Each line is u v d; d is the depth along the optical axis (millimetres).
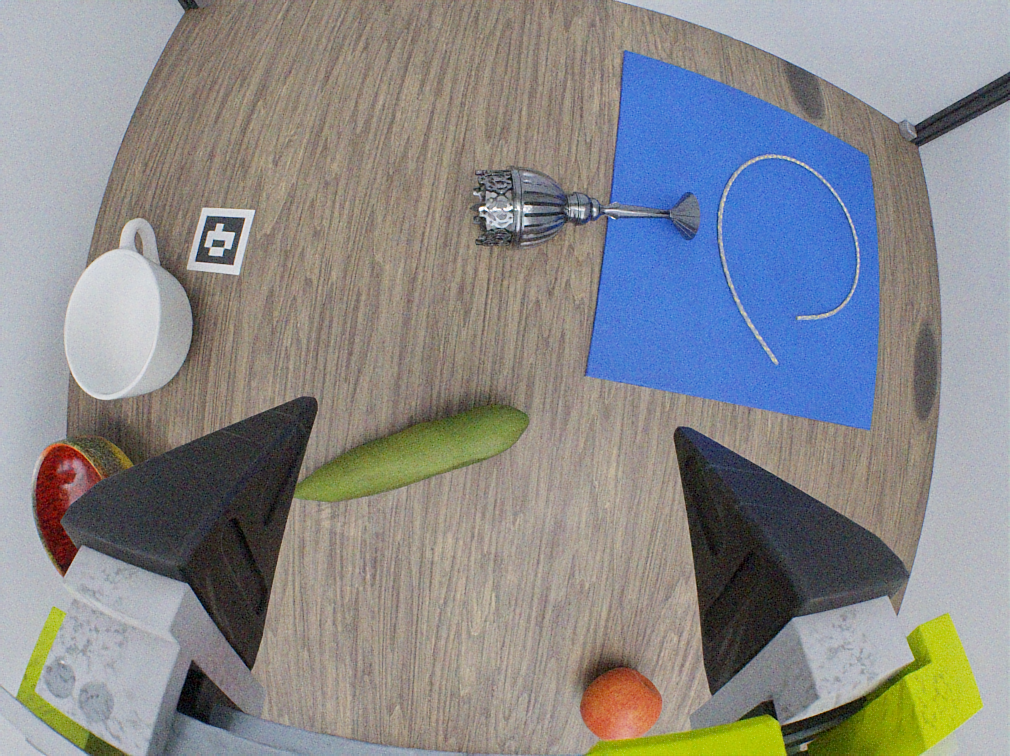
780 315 356
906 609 358
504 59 349
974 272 320
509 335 344
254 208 333
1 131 159
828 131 372
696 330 350
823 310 360
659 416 351
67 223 278
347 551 332
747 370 352
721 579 77
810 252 360
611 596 345
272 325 332
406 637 334
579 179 351
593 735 342
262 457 78
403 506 336
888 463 368
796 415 355
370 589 333
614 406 348
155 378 275
